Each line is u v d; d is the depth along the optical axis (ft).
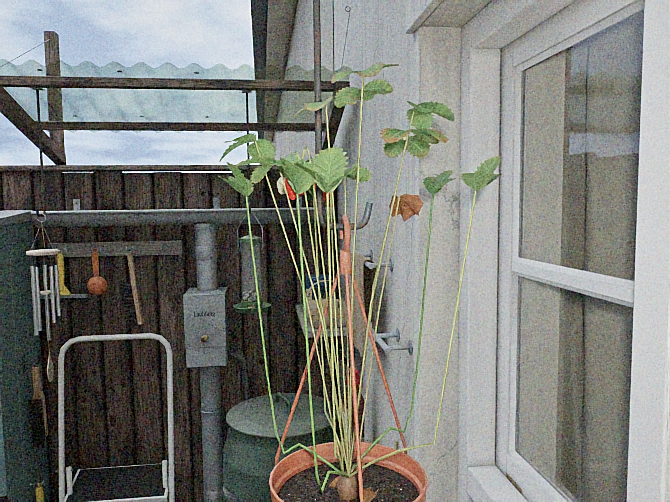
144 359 7.194
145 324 7.159
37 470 6.749
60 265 6.689
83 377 7.117
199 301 6.570
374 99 4.890
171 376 6.913
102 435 7.226
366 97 2.219
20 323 6.374
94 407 7.168
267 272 7.368
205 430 7.050
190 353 6.622
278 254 7.310
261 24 16.370
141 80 5.406
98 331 7.112
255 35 17.430
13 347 6.183
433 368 3.662
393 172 4.253
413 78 3.643
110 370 7.155
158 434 7.317
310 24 10.479
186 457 7.389
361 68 5.472
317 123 1.921
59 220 6.561
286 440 5.706
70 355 7.097
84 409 7.154
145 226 7.058
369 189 5.211
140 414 7.254
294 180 1.653
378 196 4.818
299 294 7.407
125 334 6.886
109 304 7.081
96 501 6.633
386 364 4.656
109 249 6.956
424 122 1.948
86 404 7.150
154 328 7.194
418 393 3.666
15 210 6.743
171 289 7.162
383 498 2.034
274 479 2.100
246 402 6.502
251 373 7.398
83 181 6.912
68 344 6.773
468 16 3.281
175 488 7.397
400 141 2.148
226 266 7.229
